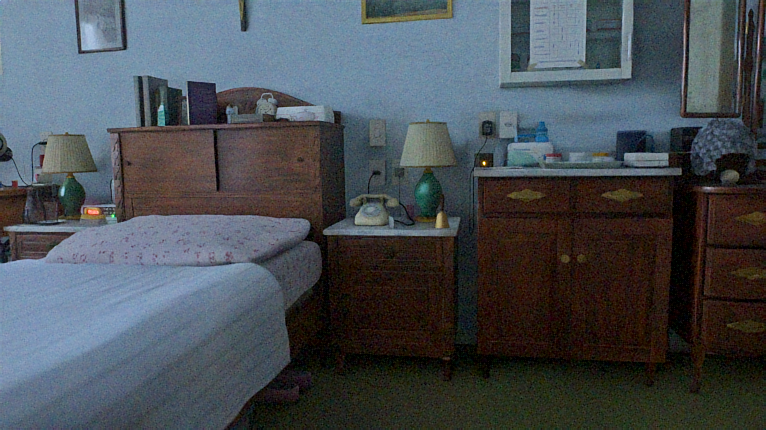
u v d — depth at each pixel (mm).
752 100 1993
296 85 2378
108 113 2574
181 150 2132
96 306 1144
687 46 1921
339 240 1980
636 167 1803
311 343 2128
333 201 2196
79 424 750
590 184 1812
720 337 1769
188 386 1027
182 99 2353
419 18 2224
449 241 1905
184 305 1139
